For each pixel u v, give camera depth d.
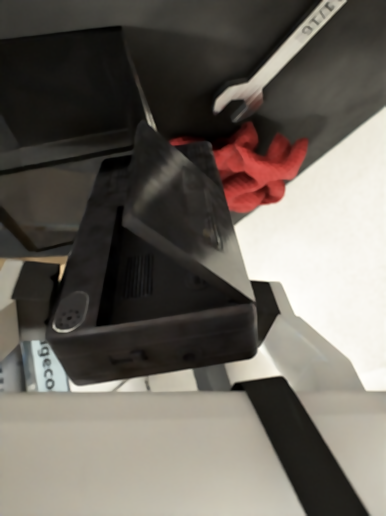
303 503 0.061
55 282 0.106
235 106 0.266
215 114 0.259
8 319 0.094
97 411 0.068
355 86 0.290
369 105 0.322
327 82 0.275
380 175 0.370
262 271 0.492
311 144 0.351
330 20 0.222
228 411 0.075
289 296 0.458
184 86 0.233
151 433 0.067
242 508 0.062
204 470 0.065
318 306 0.426
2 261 0.413
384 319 0.368
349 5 0.217
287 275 0.460
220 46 0.214
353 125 0.344
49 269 0.105
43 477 0.058
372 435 0.078
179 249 0.079
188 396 0.076
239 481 0.065
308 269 0.436
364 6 0.221
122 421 0.068
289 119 0.302
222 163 0.289
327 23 0.224
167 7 0.183
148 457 0.064
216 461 0.066
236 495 0.063
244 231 0.516
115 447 0.064
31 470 0.058
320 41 0.235
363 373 0.385
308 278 0.436
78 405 0.068
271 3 0.199
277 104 0.280
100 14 0.175
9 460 0.059
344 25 0.230
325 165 0.417
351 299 0.395
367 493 0.069
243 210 0.391
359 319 0.388
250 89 0.247
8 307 0.092
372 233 0.377
